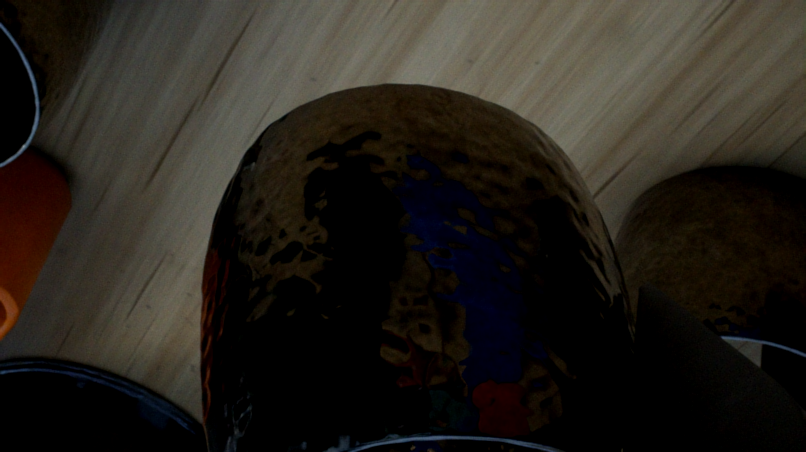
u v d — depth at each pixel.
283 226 0.162
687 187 0.320
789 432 0.115
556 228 0.166
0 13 0.266
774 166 0.319
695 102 0.310
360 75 0.325
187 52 0.331
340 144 0.166
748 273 0.296
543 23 0.303
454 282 0.153
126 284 0.405
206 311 0.172
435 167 0.163
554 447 0.148
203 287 0.176
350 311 0.151
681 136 0.318
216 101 0.342
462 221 0.159
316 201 0.162
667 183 0.326
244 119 0.344
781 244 0.301
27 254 0.350
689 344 0.149
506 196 0.164
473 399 0.146
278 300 0.157
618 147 0.325
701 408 0.132
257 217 0.167
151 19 0.326
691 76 0.305
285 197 0.165
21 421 0.436
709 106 0.310
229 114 0.344
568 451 0.149
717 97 0.308
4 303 0.344
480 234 0.158
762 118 0.309
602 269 0.170
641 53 0.303
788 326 0.289
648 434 0.135
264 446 0.150
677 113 0.314
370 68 0.323
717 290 0.295
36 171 0.362
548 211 0.167
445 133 0.168
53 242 0.364
